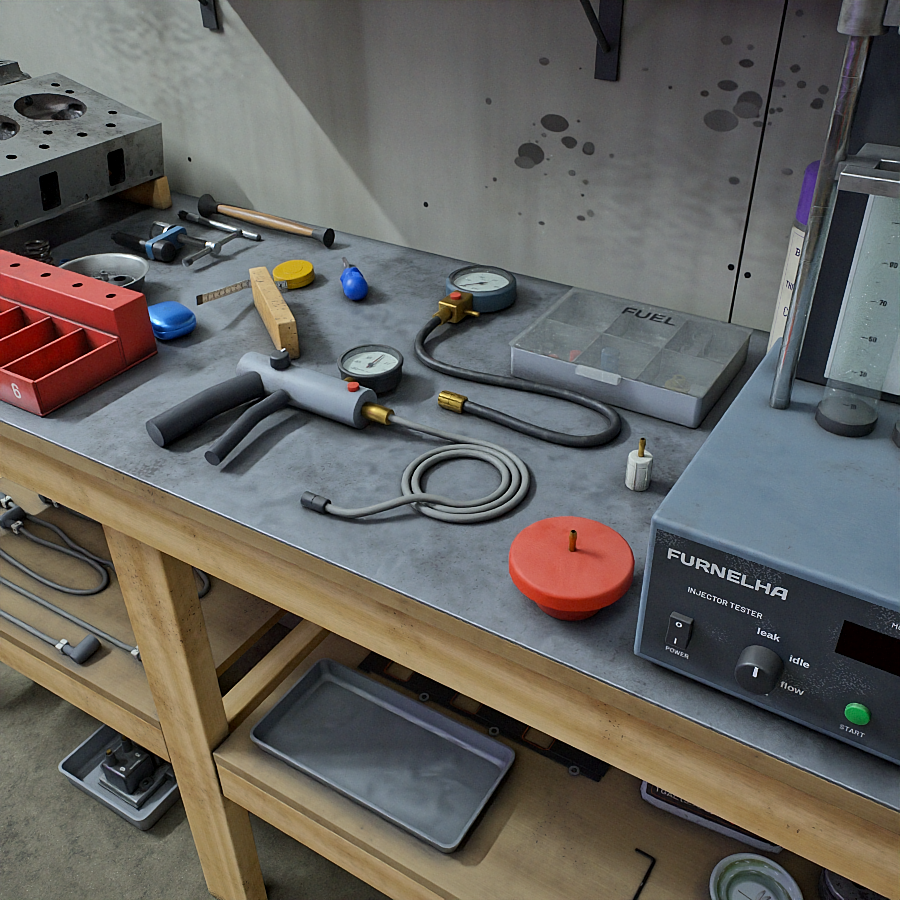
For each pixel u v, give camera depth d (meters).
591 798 1.127
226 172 1.355
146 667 1.162
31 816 1.575
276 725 1.218
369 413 0.868
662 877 1.045
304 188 1.290
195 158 1.374
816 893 1.029
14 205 1.157
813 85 0.889
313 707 1.244
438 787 1.141
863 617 0.522
